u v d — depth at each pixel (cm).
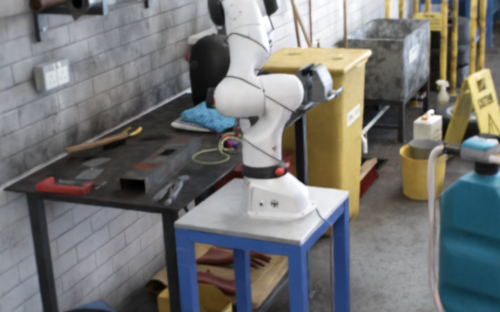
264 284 357.8
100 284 347.5
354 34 615.3
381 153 582.7
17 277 298.3
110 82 341.9
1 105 283.1
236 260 283.7
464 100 540.0
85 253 335.7
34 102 298.8
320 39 569.8
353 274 412.3
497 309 346.1
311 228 236.8
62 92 313.2
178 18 388.8
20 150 294.0
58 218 317.4
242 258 282.4
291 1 499.1
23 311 302.9
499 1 955.8
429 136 559.9
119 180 273.5
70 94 317.9
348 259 268.7
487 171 333.4
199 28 408.6
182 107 369.5
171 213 264.9
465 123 561.4
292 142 445.5
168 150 306.7
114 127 347.3
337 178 443.8
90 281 340.6
